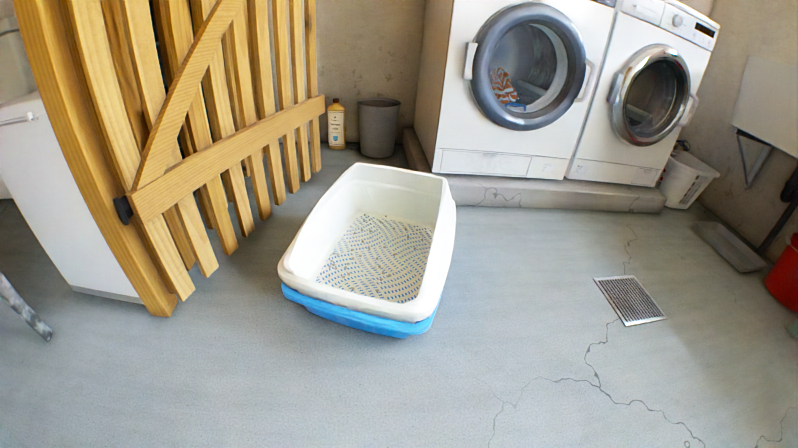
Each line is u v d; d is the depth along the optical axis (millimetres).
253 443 467
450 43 873
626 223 1188
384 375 612
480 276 875
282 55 809
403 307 565
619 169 1215
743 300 799
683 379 577
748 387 525
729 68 1172
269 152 890
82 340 559
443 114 1018
